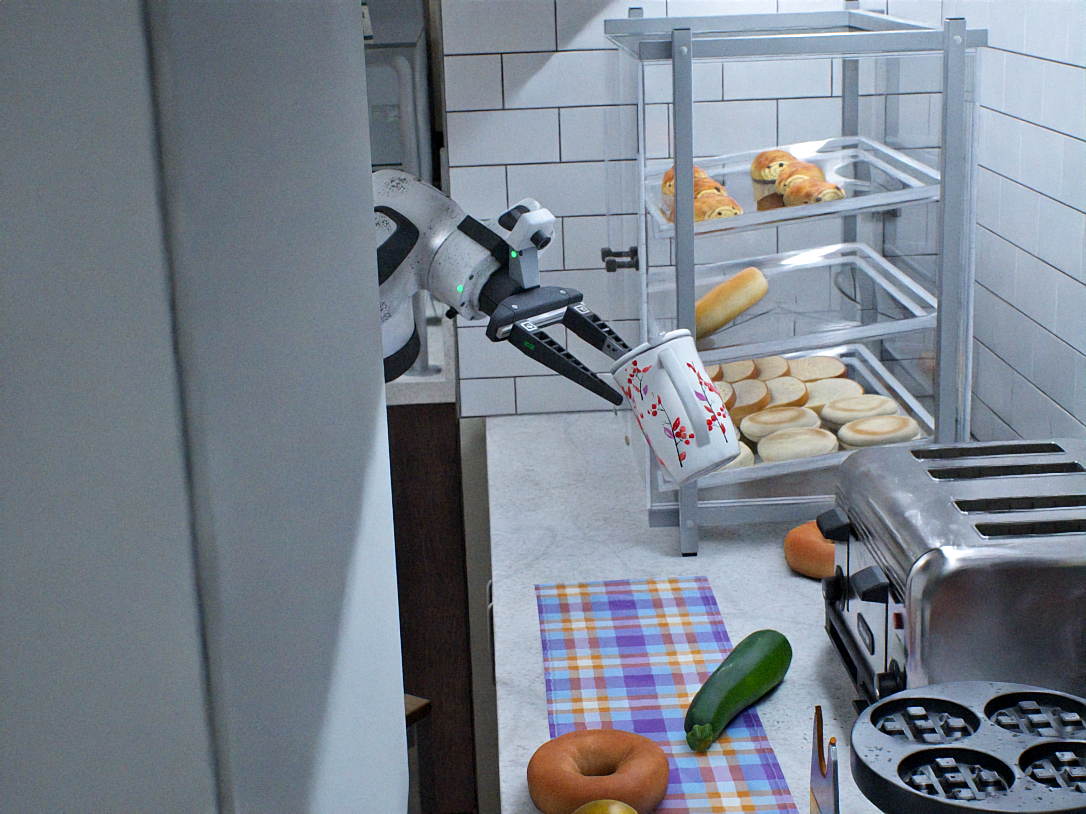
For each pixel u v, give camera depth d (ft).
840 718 5.125
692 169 6.097
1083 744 3.854
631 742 4.730
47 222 1.531
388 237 5.537
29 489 1.594
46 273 1.543
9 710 1.649
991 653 4.605
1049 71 6.580
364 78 4.280
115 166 1.522
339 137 3.389
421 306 9.219
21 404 1.573
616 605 6.031
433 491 9.331
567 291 5.643
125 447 1.588
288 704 2.147
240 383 1.853
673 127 6.102
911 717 4.043
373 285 4.261
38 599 1.622
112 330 1.559
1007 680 4.628
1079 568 4.553
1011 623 4.585
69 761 1.666
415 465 9.289
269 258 2.161
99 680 1.646
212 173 1.723
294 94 2.560
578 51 8.012
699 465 5.142
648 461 6.449
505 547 6.645
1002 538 4.617
